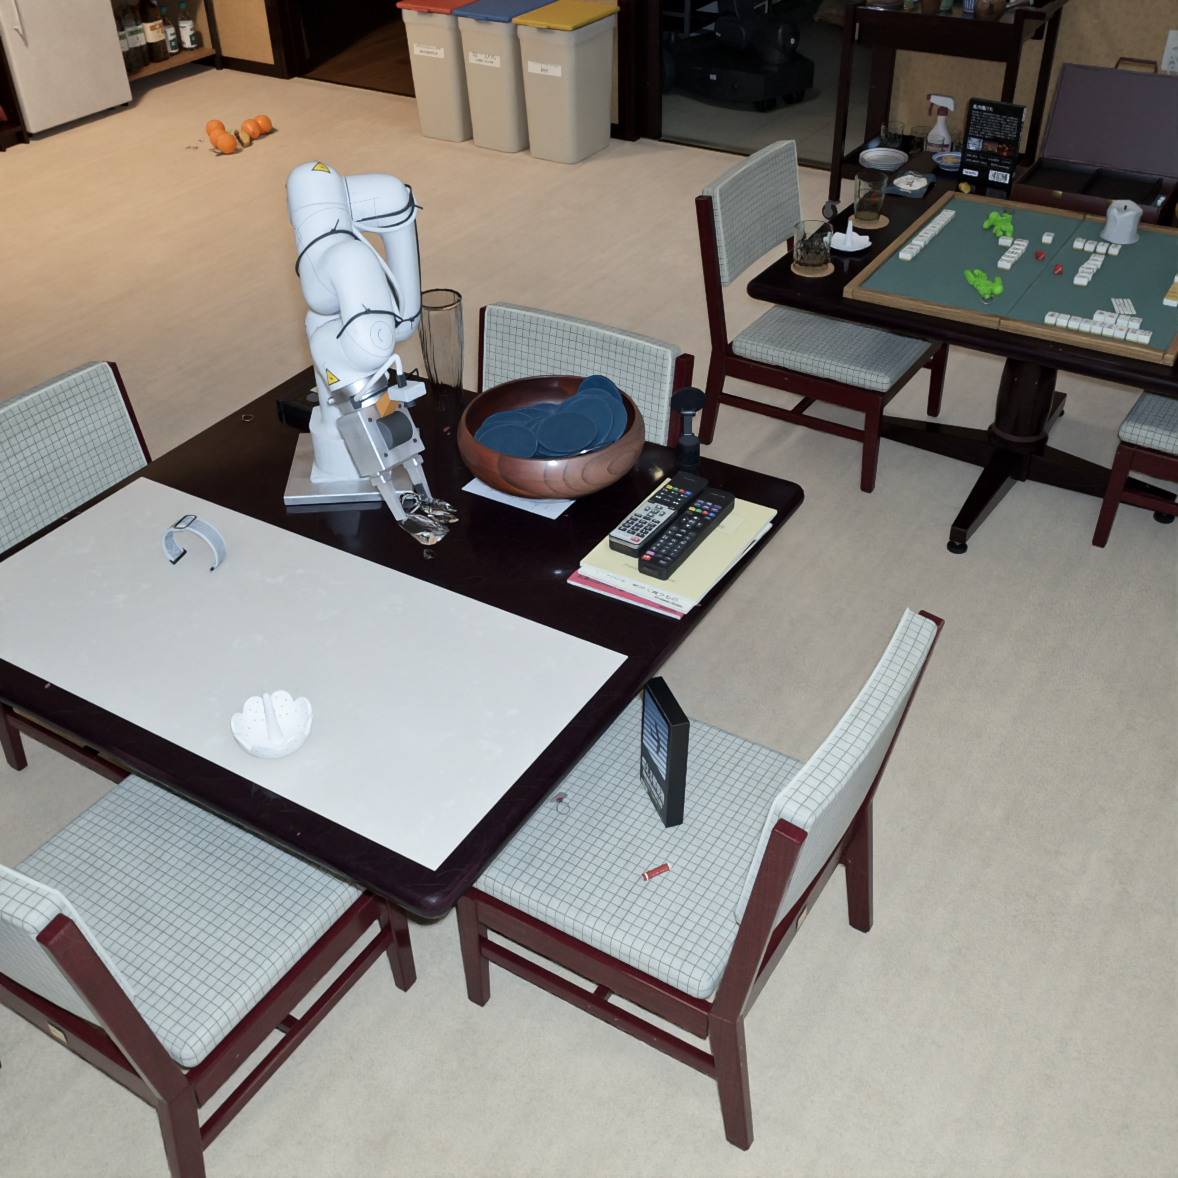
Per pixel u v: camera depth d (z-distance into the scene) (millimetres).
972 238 2844
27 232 4650
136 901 1760
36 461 2248
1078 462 3041
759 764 1944
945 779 2342
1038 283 2643
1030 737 2423
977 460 3145
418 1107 1850
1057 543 2925
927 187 3108
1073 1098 1833
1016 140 3056
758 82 5433
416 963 2050
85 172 5160
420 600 1852
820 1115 1823
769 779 1916
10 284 4275
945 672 2579
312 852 1489
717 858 1794
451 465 2152
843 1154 1776
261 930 1719
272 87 6062
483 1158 1785
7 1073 1912
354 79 6133
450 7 5011
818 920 2096
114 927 1726
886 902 2122
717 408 3244
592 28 4863
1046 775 2343
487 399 2132
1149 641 2639
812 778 1443
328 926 1764
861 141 5206
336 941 1781
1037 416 2991
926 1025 1935
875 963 2026
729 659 2629
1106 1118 1808
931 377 3341
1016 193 3015
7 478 2206
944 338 2521
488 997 1980
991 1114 1817
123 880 1790
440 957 2058
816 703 2516
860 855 1980
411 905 1427
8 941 1389
